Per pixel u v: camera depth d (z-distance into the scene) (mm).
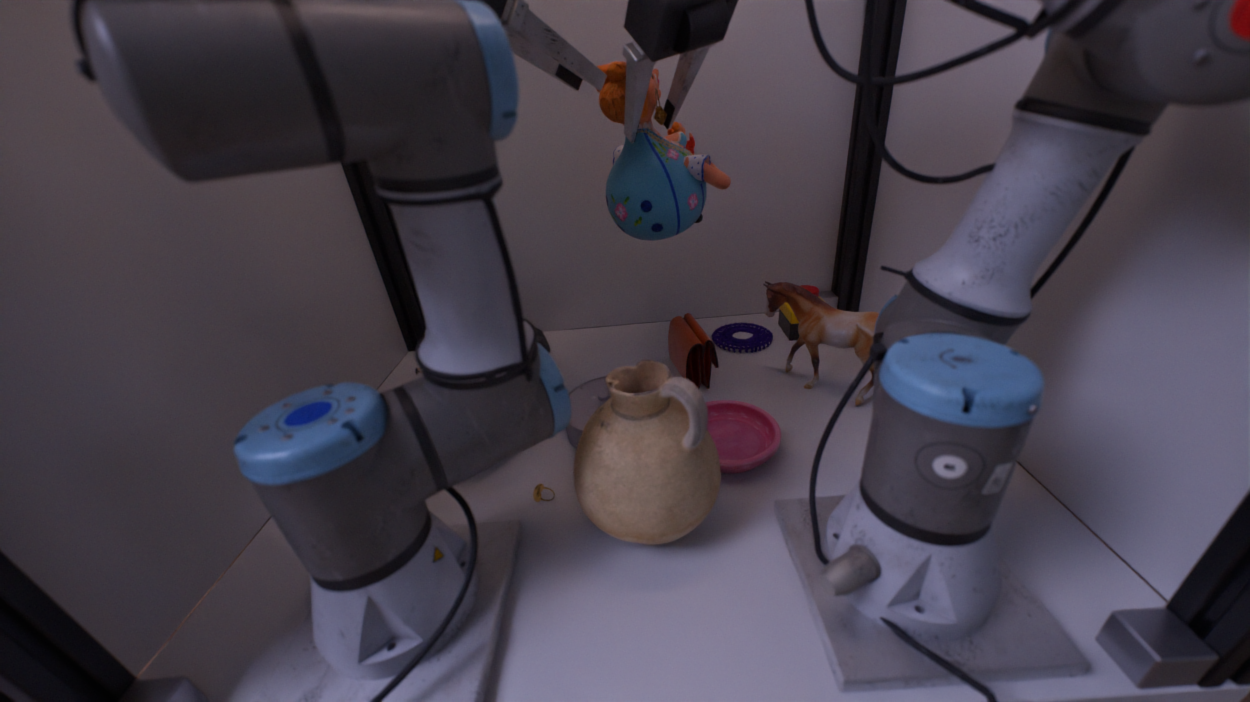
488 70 257
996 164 346
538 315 915
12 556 329
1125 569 408
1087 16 224
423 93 244
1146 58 217
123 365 409
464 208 287
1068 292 447
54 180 371
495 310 332
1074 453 455
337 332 699
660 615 407
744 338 821
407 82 238
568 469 578
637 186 591
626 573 446
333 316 693
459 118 260
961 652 347
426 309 326
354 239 761
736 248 859
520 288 888
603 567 454
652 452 399
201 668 401
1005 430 284
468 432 353
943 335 342
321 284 672
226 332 512
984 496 310
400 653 359
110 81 186
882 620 365
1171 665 316
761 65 723
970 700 334
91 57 188
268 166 232
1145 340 382
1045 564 419
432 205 274
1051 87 304
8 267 339
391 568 350
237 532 505
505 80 266
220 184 520
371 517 327
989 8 257
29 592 306
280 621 433
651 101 567
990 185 348
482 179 285
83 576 368
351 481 310
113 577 388
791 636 383
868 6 283
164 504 433
